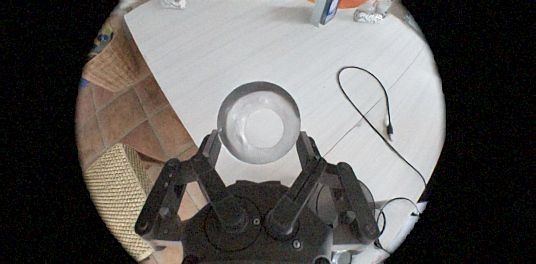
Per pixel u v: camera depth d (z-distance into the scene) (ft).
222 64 1.337
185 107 1.175
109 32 3.629
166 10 1.704
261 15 1.609
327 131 1.094
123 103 4.136
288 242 0.249
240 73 1.297
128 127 3.844
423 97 1.211
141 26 1.601
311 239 0.253
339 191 0.400
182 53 1.399
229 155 1.032
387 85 1.253
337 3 1.386
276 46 1.418
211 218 0.281
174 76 1.293
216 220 0.278
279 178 0.974
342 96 1.206
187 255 0.229
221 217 0.257
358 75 1.290
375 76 1.274
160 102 4.127
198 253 0.230
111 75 3.665
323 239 0.252
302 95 1.210
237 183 0.352
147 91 4.278
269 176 0.979
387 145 1.048
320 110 1.158
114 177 1.911
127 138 3.727
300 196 0.303
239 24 1.549
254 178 0.975
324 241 0.249
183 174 0.391
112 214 1.728
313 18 1.473
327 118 1.133
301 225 0.274
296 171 0.990
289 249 0.240
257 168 0.999
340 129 1.099
